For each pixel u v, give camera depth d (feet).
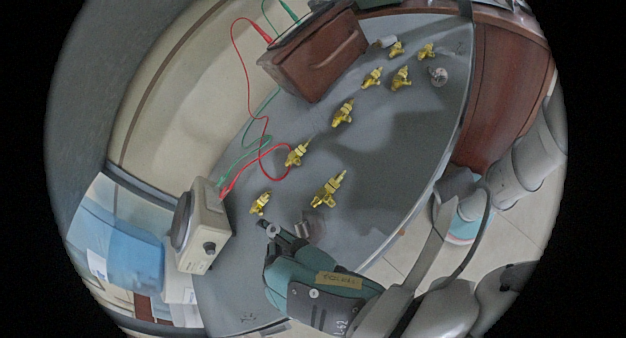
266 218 0.633
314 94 0.769
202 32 0.901
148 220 1.131
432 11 0.679
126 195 0.893
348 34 0.684
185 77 0.992
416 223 2.141
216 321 0.388
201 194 0.728
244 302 0.421
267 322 0.319
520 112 0.429
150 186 1.083
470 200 1.062
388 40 0.692
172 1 0.465
